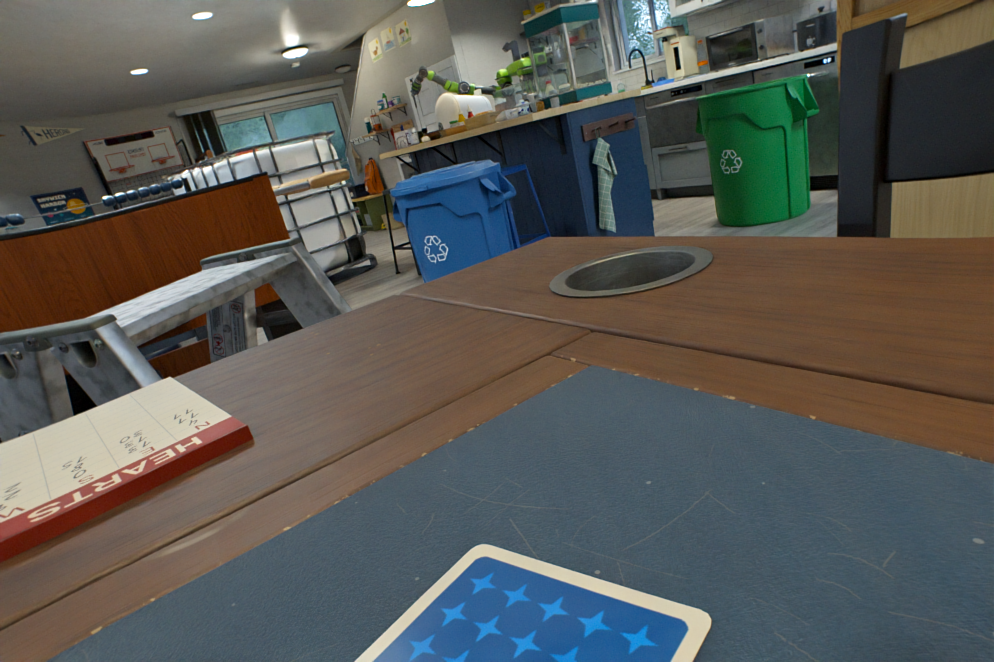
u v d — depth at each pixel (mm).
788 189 3440
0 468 282
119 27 4774
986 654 102
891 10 1554
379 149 7998
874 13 1581
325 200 4910
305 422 267
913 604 111
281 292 1048
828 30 3697
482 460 199
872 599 114
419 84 4784
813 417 178
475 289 426
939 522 128
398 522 177
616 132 3573
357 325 409
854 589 117
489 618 132
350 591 153
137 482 234
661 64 5319
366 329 393
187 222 1357
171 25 4951
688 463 171
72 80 6040
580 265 414
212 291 832
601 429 200
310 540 178
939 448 151
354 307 4027
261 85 8850
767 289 287
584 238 505
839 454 158
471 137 3812
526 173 3626
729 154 3469
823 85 3754
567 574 140
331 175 1684
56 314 1241
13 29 4672
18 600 186
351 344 368
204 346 2628
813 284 279
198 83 7470
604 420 205
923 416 164
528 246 531
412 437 227
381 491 195
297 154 4694
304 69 8492
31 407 743
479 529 164
